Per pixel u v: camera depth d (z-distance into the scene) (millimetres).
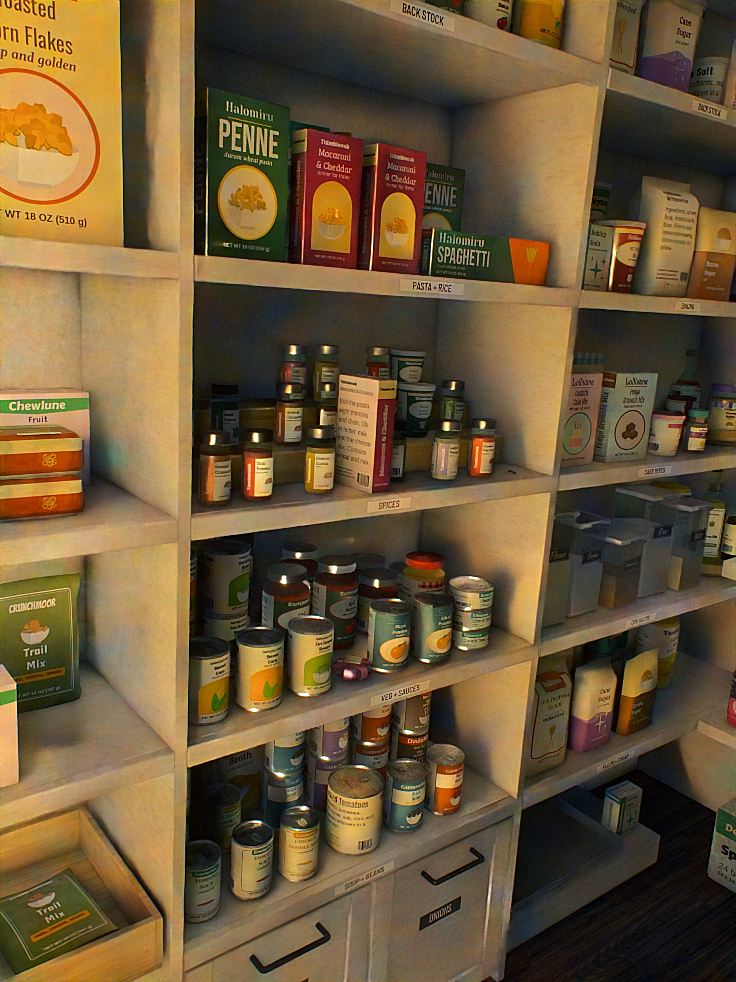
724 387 2043
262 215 1124
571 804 2346
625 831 2227
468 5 1336
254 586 1640
